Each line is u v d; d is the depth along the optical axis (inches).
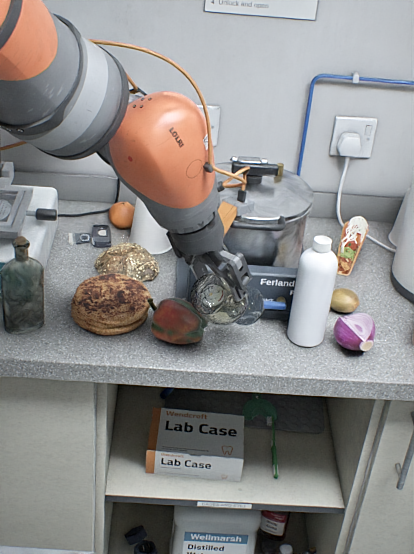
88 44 36.98
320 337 57.51
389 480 62.58
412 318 61.60
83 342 56.38
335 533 68.63
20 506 64.26
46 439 60.42
